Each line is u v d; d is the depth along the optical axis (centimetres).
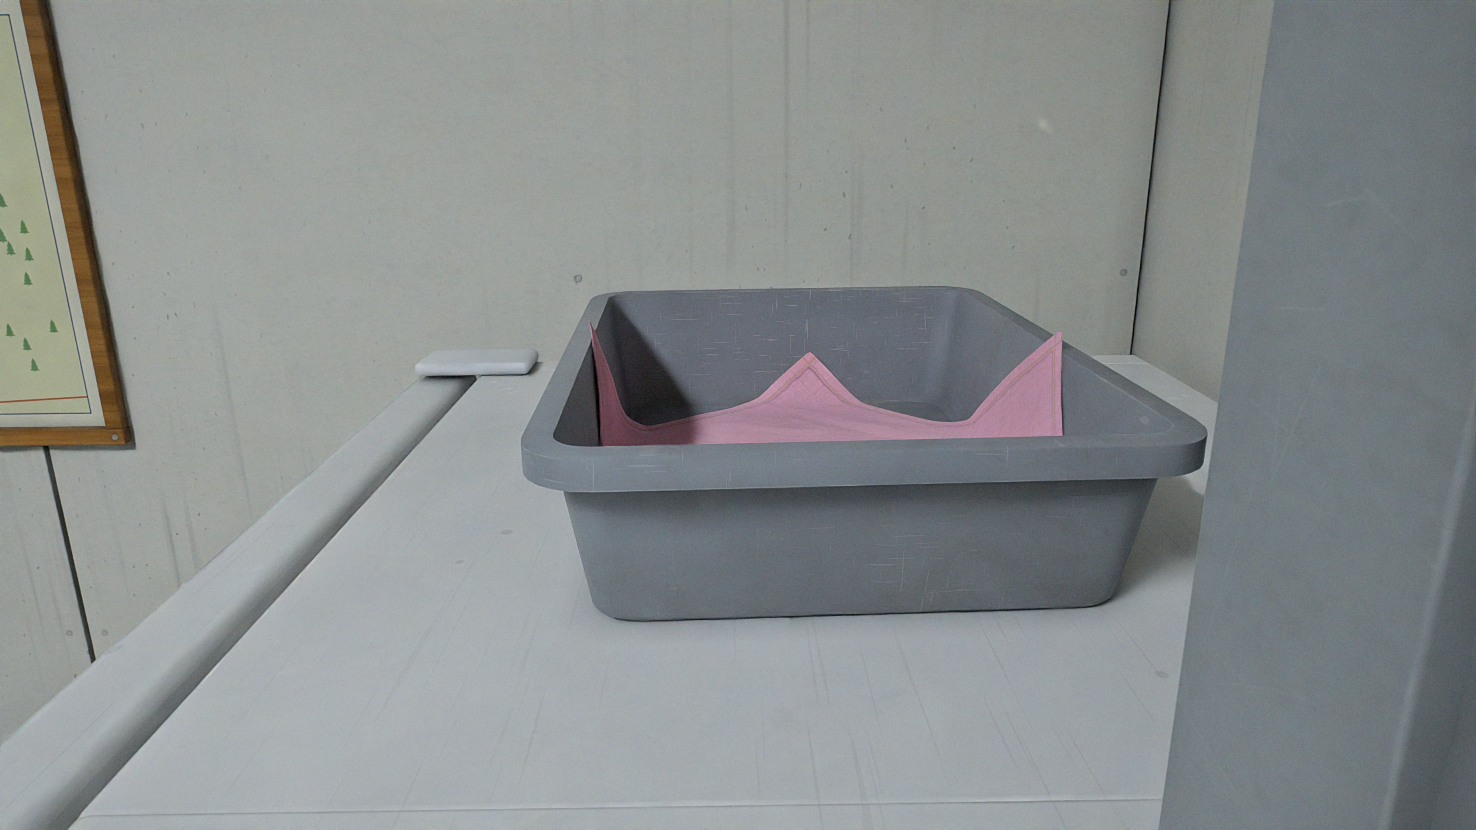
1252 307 19.6
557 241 101.3
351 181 99.3
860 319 78.0
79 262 100.0
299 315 103.2
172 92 96.7
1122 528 44.3
